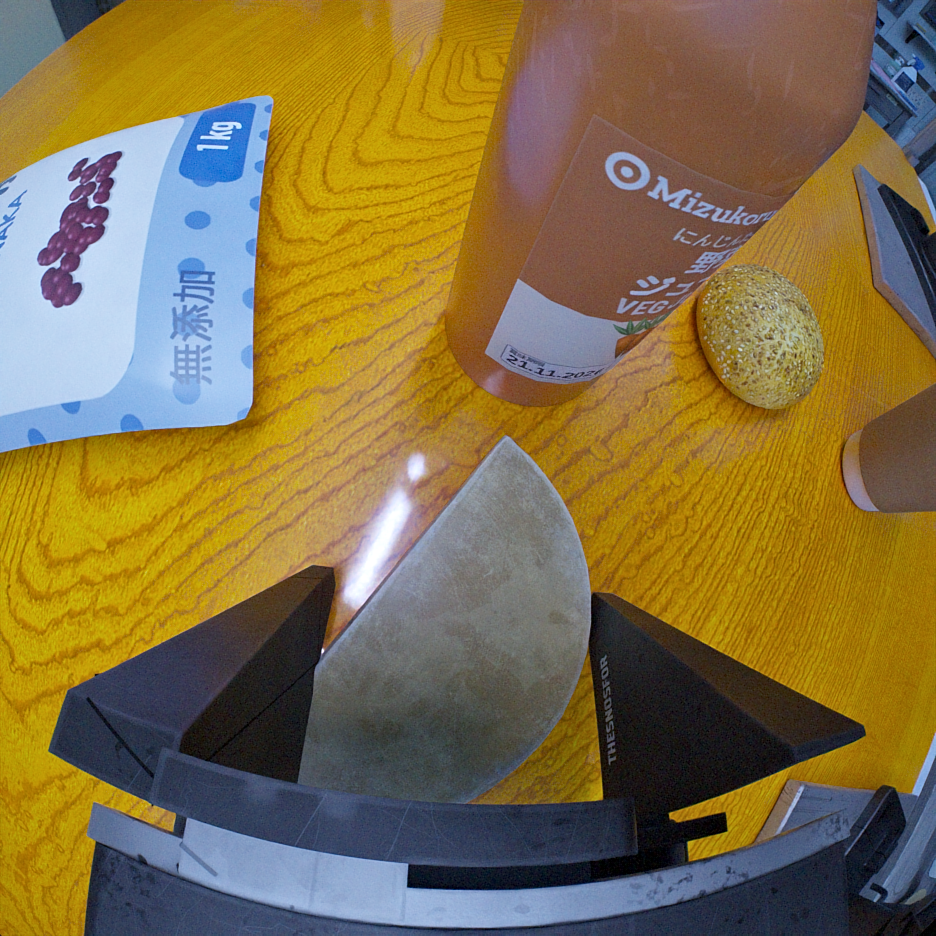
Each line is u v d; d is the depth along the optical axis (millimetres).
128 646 135
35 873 90
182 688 52
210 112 153
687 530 174
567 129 64
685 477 179
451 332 164
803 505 186
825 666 170
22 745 112
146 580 142
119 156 127
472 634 127
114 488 146
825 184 263
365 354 171
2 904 69
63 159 122
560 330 117
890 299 237
